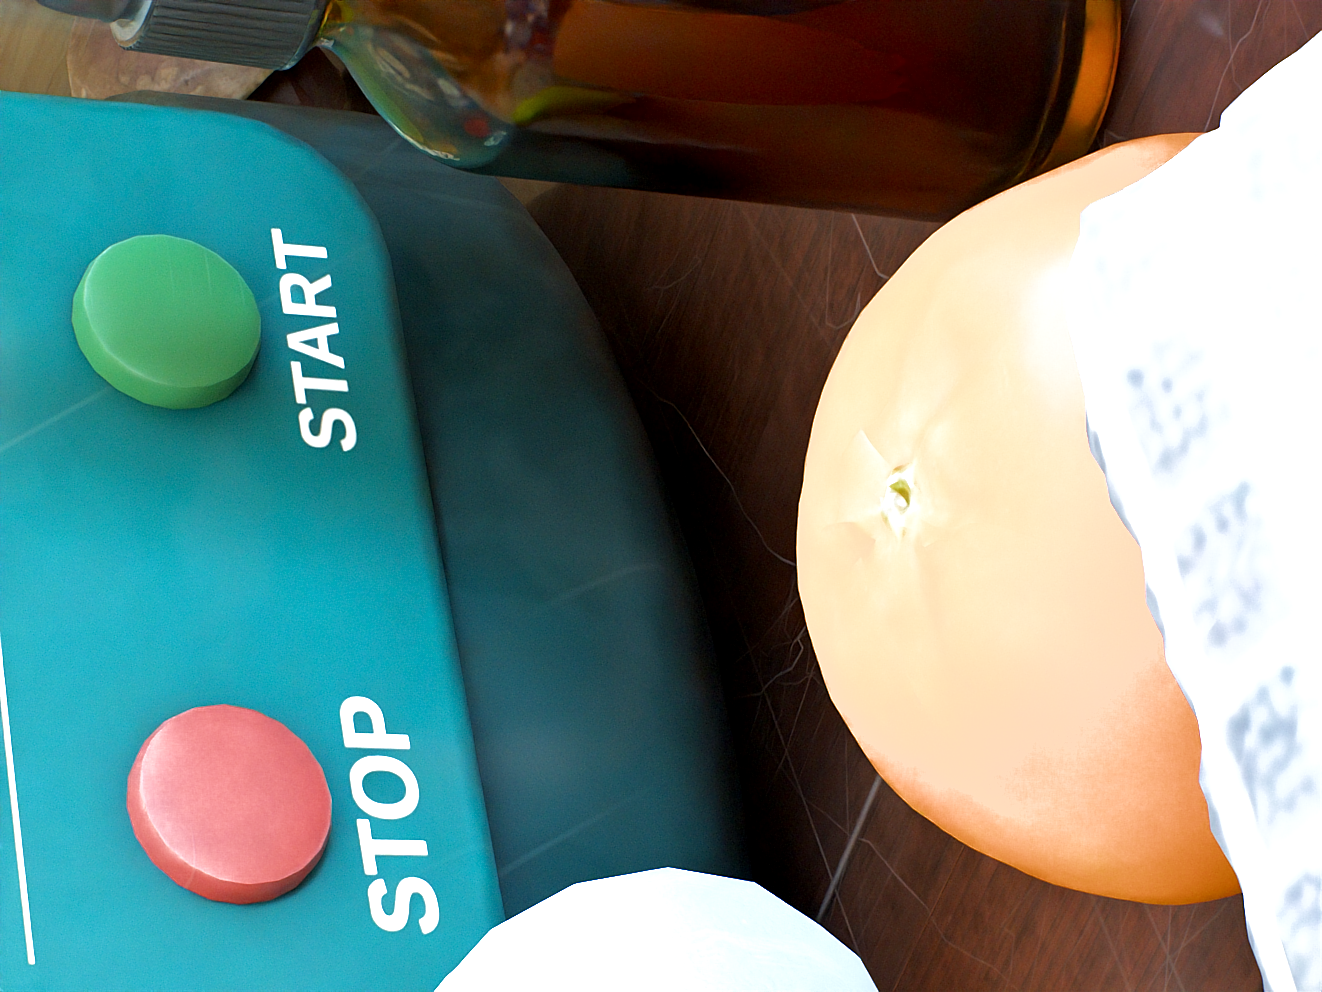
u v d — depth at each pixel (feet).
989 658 0.867
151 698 1.132
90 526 1.159
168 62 1.712
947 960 1.199
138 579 1.155
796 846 1.307
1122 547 0.845
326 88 1.798
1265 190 0.631
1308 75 0.632
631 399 1.330
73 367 1.191
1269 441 0.619
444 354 1.288
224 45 1.031
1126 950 1.096
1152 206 0.650
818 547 0.939
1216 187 0.641
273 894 1.106
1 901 1.069
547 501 1.255
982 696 0.873
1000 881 1.170
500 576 1.226
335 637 1.175
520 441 1.269
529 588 1.228
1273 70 0.643
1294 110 0.630
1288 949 0.596
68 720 1.115
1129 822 0.879
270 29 1.028
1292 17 1.041
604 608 1.237
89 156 1.244
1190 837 0.879
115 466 1.176
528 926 0.512
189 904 1.096
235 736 1.121
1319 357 0.614
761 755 1.338
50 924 1.072
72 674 1.125
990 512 0.869
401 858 1.138
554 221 1.553
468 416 1.268
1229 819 0.621
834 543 0.932
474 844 1.153
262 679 1.154
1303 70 0.633
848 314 1.294
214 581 1.167
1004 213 0.913
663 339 1.441
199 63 1.705
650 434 1.447
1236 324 0.629
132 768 1.111
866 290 1.282
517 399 1.284
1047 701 0.862
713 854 1.217
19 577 1.136
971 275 0.898
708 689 1.257
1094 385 0.657
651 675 1.231
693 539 1.404
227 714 1.125
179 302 1.207
